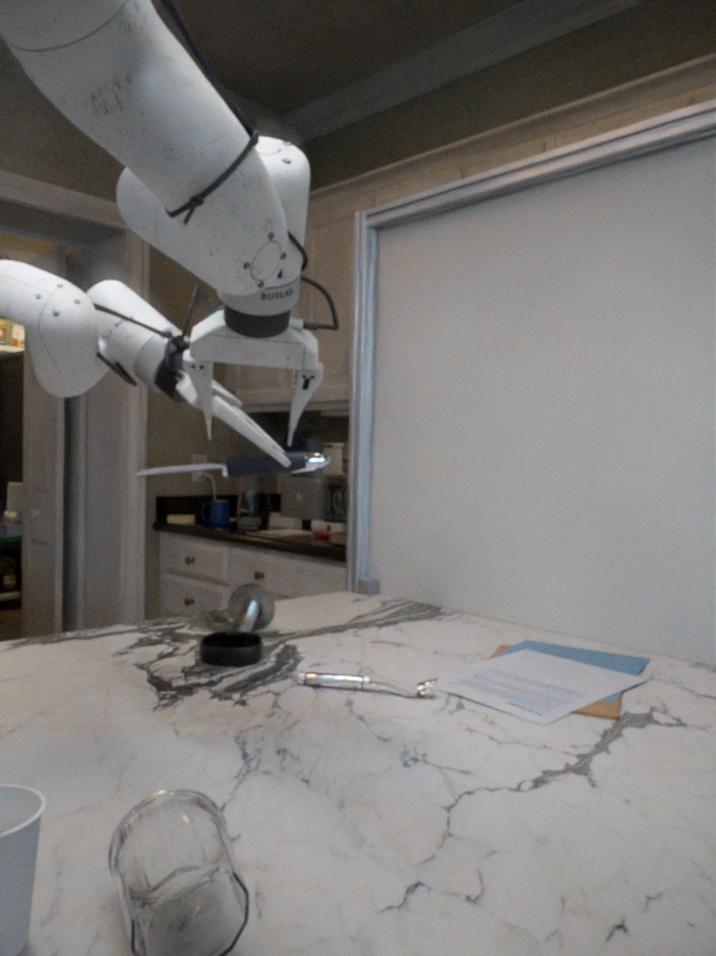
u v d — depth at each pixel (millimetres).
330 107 3075
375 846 618
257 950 485
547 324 1415
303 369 733
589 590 1355
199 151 451
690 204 1218
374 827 650
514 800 708
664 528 1254
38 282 781
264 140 603
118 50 411
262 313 658
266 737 849
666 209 1247
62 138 2638
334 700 983
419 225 1649
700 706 997
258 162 487
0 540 3339
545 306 1418
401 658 1196
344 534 2313
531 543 1444
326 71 2871
